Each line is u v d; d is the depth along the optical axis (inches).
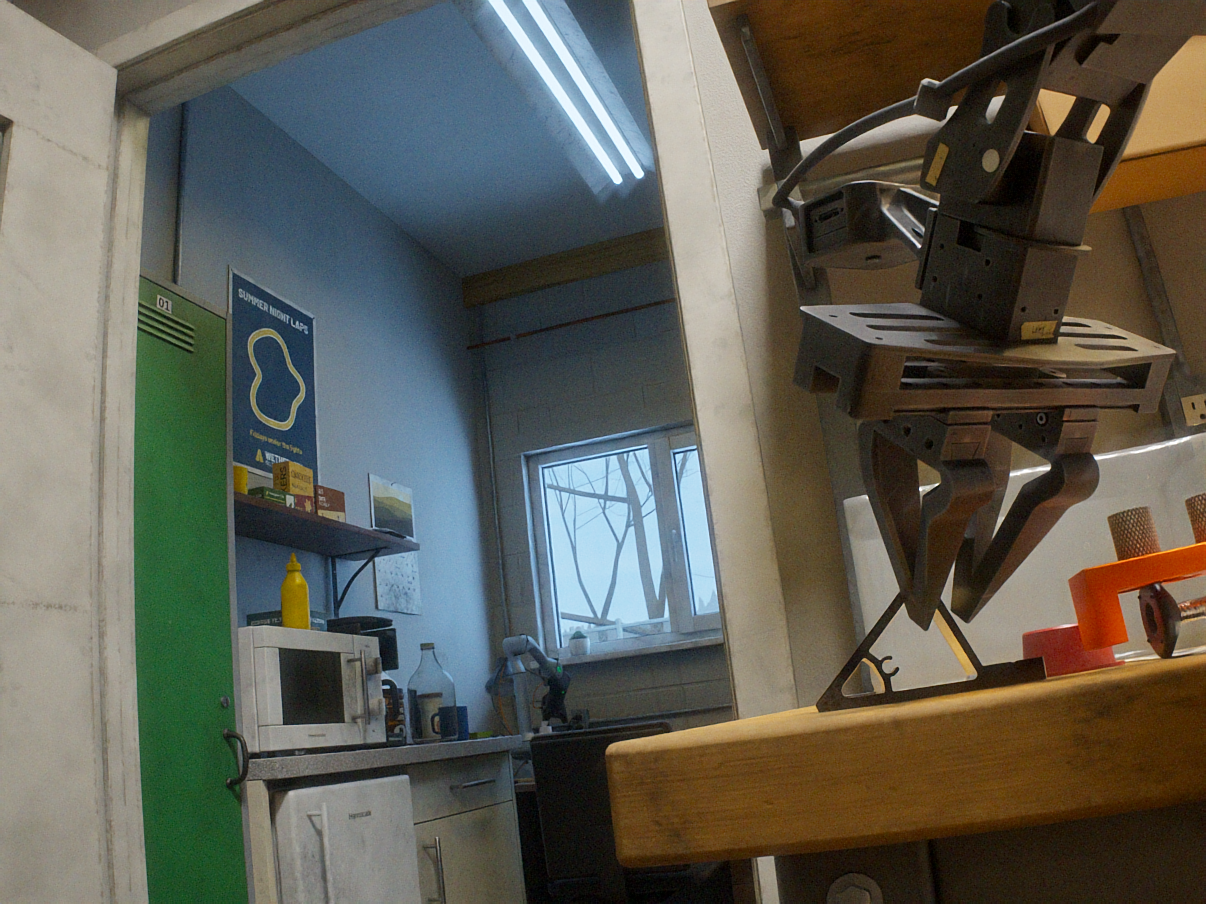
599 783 110.11
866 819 10.66
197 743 66.47
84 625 51.35
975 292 13.07
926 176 12.99
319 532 106.03
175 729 64.70
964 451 12.74
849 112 42.26
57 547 50.73
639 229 165.92
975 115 12.09
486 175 144.04
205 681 68.66
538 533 165.87
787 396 42.74
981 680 14.24
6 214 51.11
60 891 45.95
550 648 161.15
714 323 43.88
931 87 12.34
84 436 53.91
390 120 127.63
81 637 50.99
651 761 11.55
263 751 74.15
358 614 123.87
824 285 40.96
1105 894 11.21
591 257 168.68
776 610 40.50
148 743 61.98
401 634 133.15
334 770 78.19
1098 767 9.99
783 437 42.44
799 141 44.29
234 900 66.27
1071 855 11.44
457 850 97.77
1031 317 12.70
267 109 121.33
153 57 60.56
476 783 101.02
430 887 91.27
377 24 61.34
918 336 12.21
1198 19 10.67
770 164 45.18
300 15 59.07
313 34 60.36
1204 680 9.82
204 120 109.65
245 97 118.21
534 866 144.74
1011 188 12.31
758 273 44.29
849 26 36.38
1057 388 13.10
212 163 110.07
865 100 41.43
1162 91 30.20
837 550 40.76
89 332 55.56
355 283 138.57
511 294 172.41
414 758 90.59
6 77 52.24
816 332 12.48
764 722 13.04
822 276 41.06
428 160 138.20
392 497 137.68
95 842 48.67
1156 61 11.37
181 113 105.59
